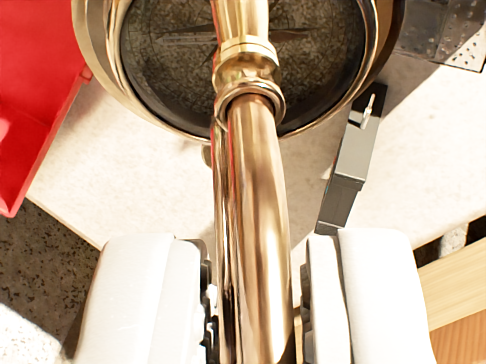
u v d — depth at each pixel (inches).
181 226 23.50
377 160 20.23
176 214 23.21
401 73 18.39
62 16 19.22
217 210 4.43
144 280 3.46
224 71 4.15
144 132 21.39
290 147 20.59
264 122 3.85
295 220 22.28
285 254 3.46
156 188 22.69
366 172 17.33
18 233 34.04
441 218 21.02
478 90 18.22
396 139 19.66
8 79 20.95
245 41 4.15
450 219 20.97
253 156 3.68
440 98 18.59
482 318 23.54
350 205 19.18
